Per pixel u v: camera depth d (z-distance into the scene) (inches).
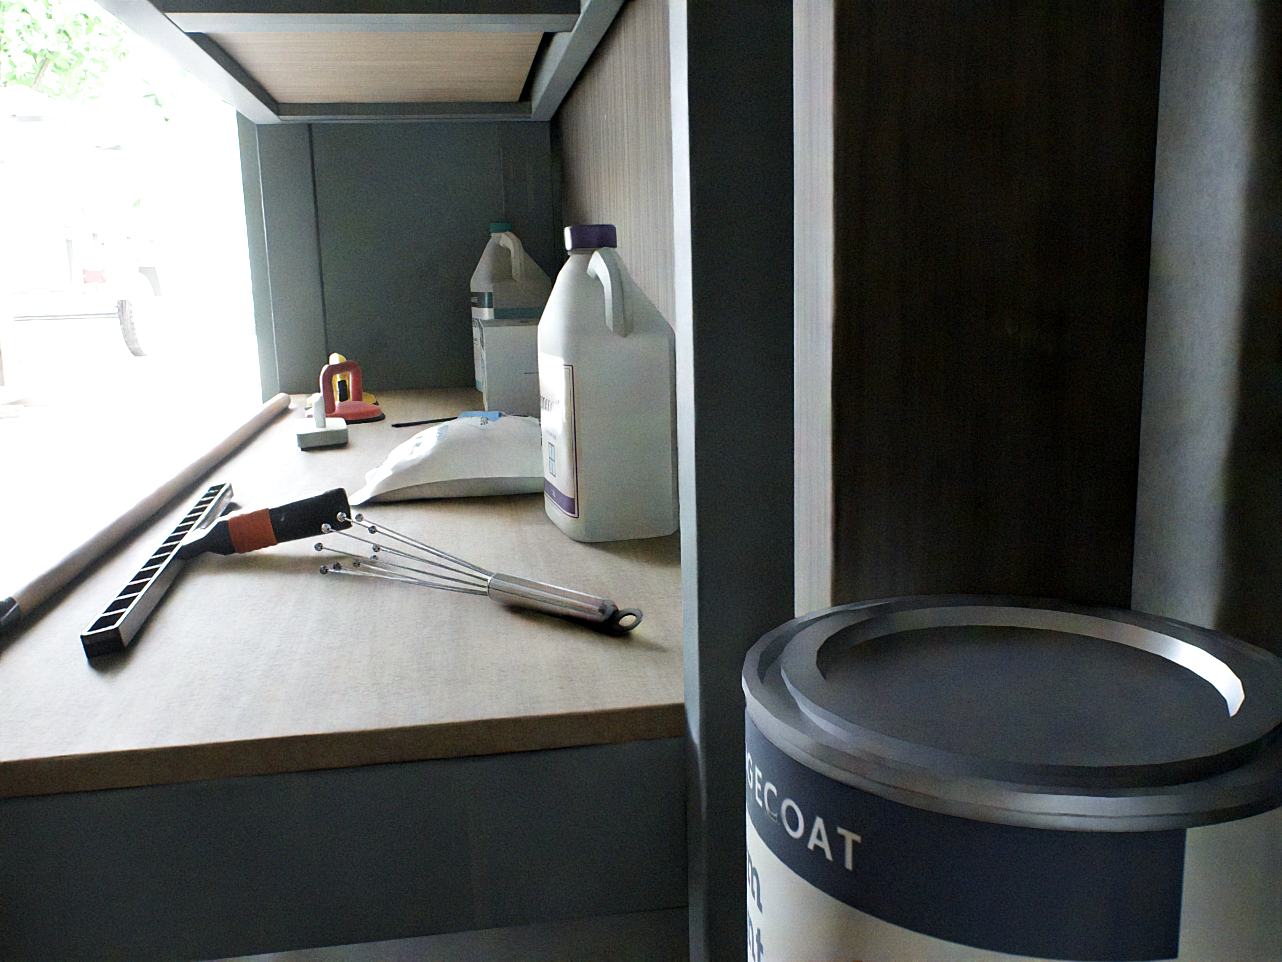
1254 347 11.88
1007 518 12.16
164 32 47.22
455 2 45.74
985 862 7.09
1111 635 9.89
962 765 7.35
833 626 9.99
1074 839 6.91
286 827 20.40
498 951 30.26
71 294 246.08
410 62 60.22
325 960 30.09
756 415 18.78
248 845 20.35
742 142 17.94
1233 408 12.26
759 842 8.72
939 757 7.43
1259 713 7.84
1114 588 12.51
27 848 19.75
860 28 10.98
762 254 18.31
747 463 18.91
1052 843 6.94
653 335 32.95
